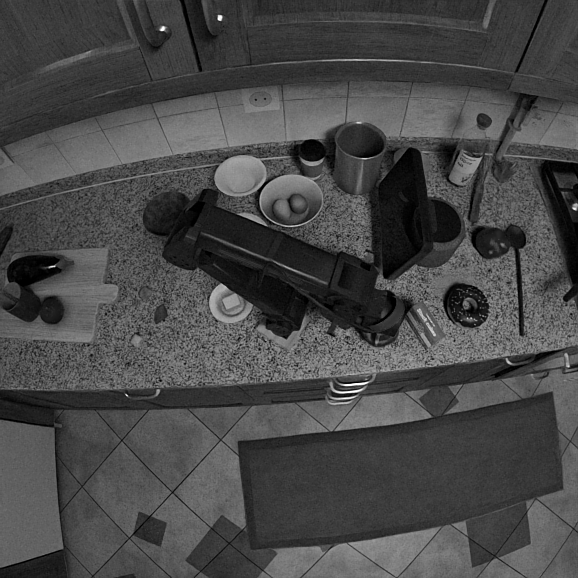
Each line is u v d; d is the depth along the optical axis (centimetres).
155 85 43.7
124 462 166.9
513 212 98.5
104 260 96.0
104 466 166.2
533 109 79.1
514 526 150.1
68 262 94.0
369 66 43.8
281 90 83.9
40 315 87.2
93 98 43.4
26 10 27.5
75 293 93.5
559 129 92.7
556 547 143.7
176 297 93.9
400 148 103.8
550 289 91.3
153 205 97.4
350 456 165.3
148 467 166.1
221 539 155.5
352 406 172.4
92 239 100.2
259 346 89.6
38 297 93.6
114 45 36.7
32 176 97.7
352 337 89.5
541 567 141.2
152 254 97.8
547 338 87.4
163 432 171.1
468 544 149.4
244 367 88.3
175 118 88.5
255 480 163.3
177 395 124.1
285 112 90.9
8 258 100.2
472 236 96.4
